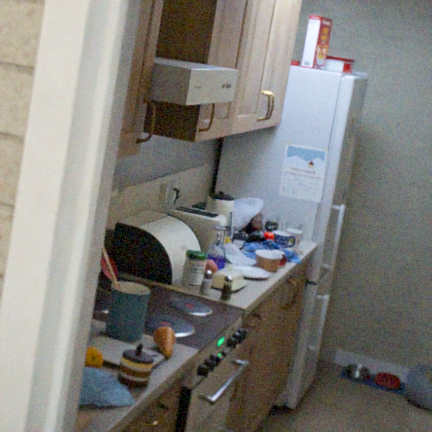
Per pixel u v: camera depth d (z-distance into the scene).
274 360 4.388
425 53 5.556
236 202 4.716
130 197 3.934
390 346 5.679
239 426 3.901
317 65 4.889
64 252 1.043
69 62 0.995
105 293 3.376
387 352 5.687
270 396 4.464
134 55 2.786
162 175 4.269
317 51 4.851
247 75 4.041
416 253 5.606
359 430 4.827
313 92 4.782
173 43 3.519
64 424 1.277
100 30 1.025
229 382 3.136
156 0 2.869
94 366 2.571
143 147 3.971
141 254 3.634
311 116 4.790
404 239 5.631
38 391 1.046
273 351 4.322
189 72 2.913
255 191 4.915
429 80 5.551
